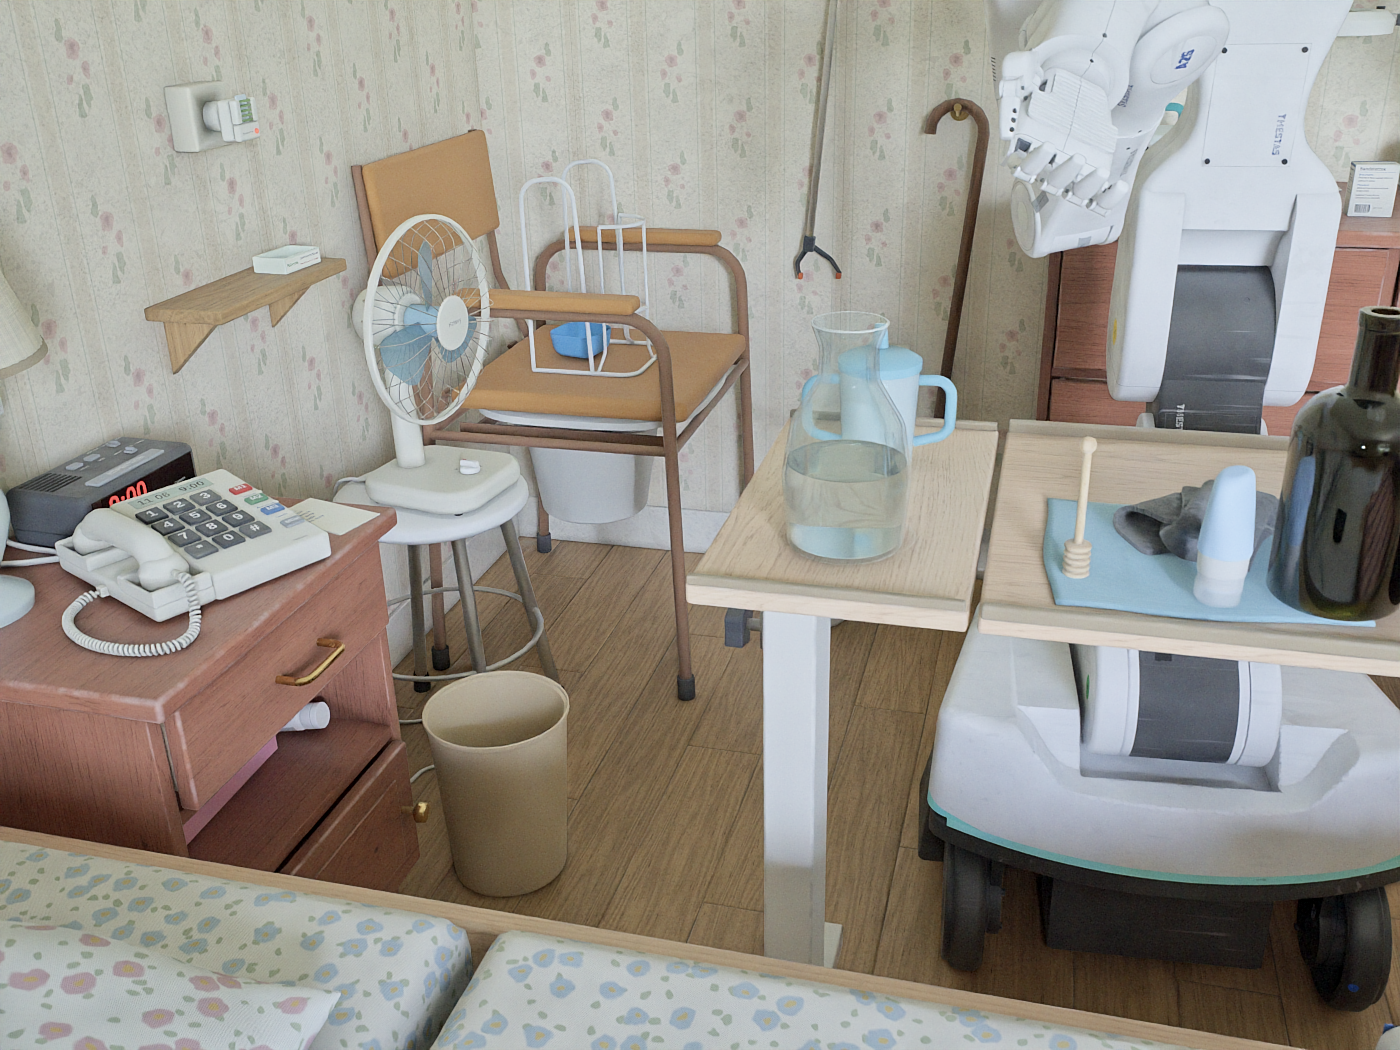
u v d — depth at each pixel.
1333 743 1.475
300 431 2.056
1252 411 1.410
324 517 1.486
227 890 1.018
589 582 2.718
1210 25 1.005
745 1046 0.861
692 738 2.172
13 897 1.015
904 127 2.390
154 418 1.715
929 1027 0.873
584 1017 0.888
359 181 2.101
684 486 2.797
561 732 1.768
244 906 0.999
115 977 0.810
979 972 1.663
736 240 2.556
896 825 1.945
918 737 2.159
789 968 1.003
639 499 2.426
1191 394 1.418
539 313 2.068
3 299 1.178
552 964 0.935
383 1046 0.885
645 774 2.080
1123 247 1.445
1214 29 1.010
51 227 1.512
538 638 2.081
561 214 2.629
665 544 2.851
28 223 1.478
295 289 1.805
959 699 1.555
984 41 2.298
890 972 1.666
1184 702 1.459
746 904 1.791
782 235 2.528
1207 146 1.314
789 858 1.278
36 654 1.209
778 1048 0.859
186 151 1.705
